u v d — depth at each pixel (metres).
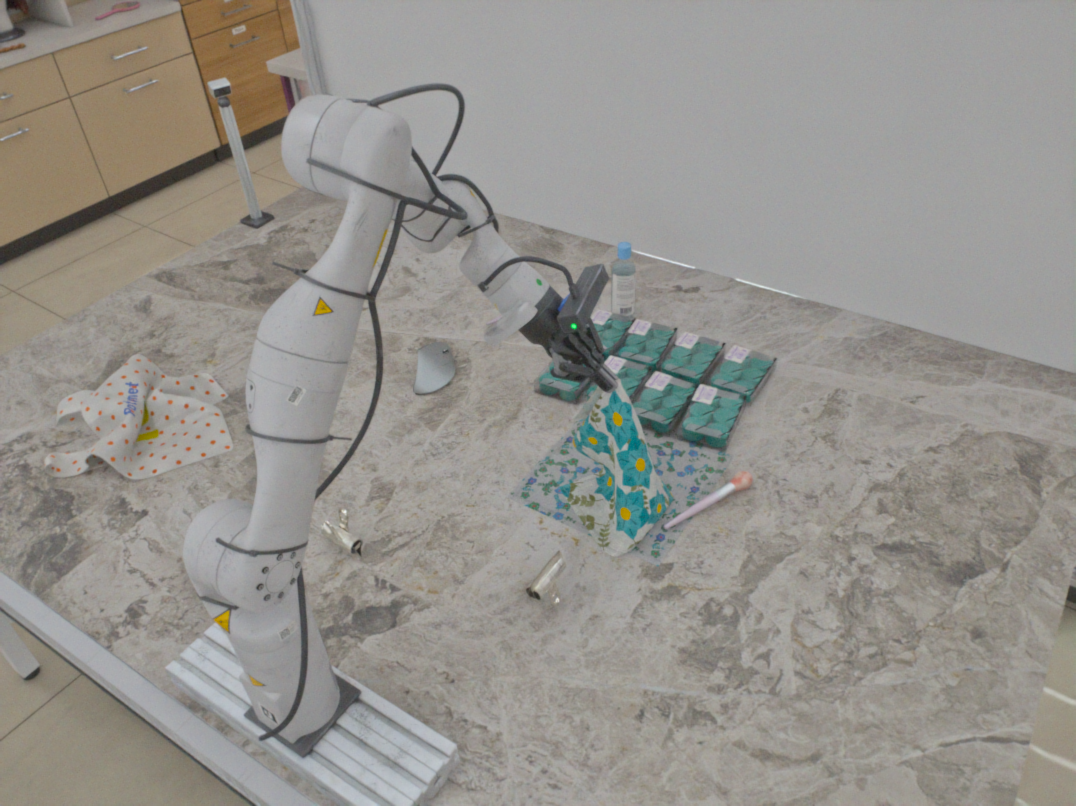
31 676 2.037
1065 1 1.271
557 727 1.093
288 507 0.858
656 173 1.827
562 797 1.025
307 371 0.826
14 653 1.978
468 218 1.121
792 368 1.621
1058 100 1.346
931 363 1.612
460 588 1.267
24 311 3.286
